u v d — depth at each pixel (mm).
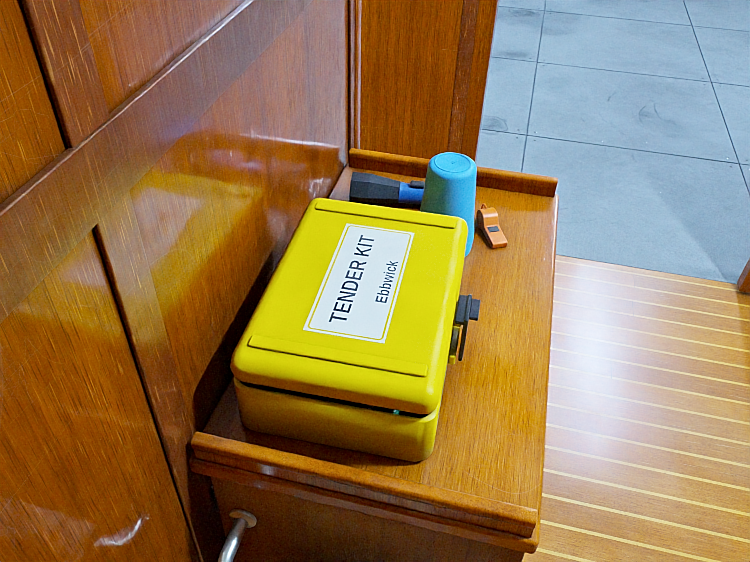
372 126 1691
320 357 483
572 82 2656
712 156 2227
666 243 1852
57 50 291
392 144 1710
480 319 640
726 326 1603
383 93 1625
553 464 1298
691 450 1329
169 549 518
